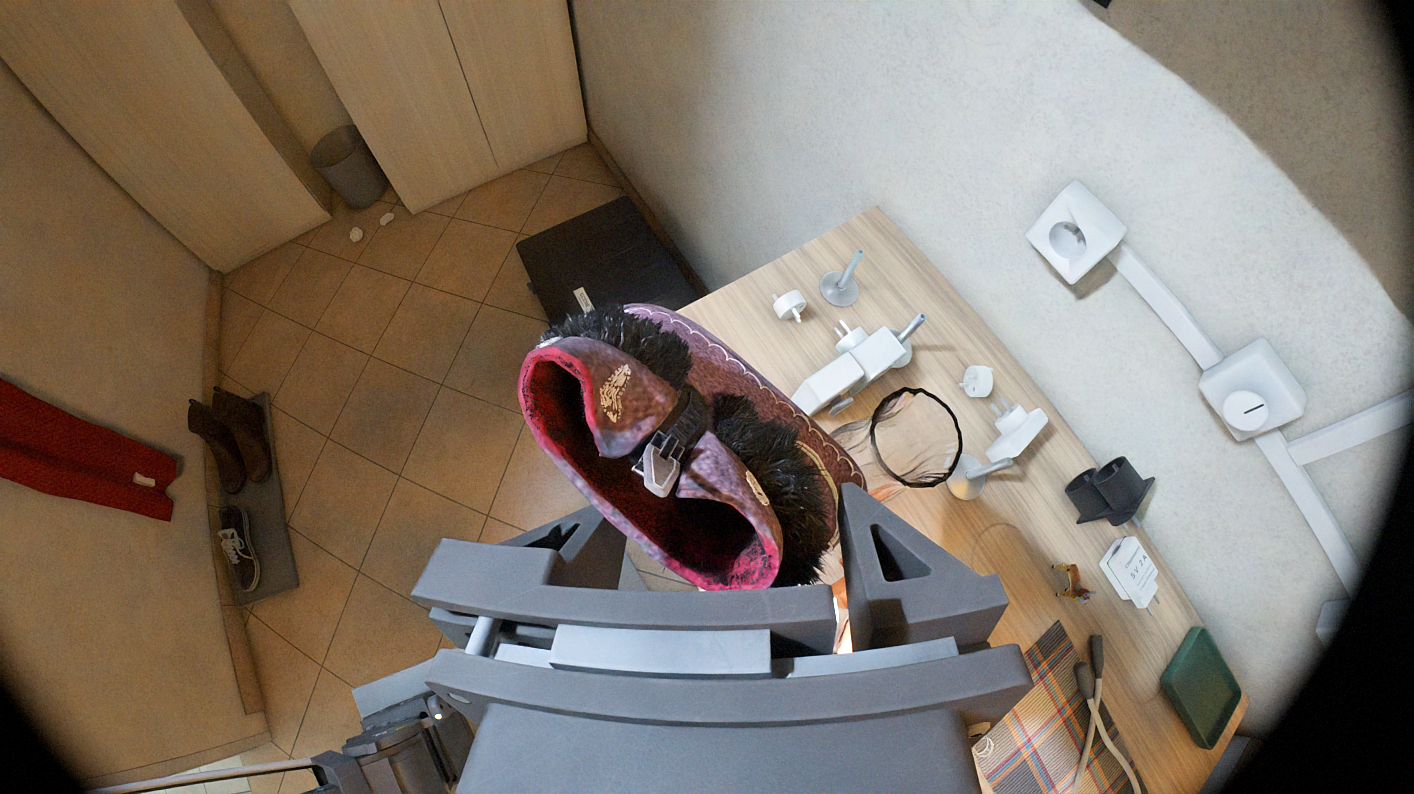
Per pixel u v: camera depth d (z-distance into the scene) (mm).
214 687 686
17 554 400
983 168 448
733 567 107
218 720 630
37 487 507
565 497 1184
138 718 450
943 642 60
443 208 1784
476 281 1585
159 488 872
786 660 66
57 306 744
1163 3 218
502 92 1566
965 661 51
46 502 523
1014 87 374
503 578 84
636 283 1262
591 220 1389
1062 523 377
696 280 1485
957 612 76
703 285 1467
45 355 663
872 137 588
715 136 992
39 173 757
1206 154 230
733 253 1167
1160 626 286
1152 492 339
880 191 617
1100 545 354
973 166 459
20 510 451
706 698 57
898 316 535
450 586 82
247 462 1144
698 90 968
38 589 409
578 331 118
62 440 607
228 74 1167
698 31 860
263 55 1352
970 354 501
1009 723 270
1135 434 353
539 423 99
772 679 57
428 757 261
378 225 1748
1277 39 152
